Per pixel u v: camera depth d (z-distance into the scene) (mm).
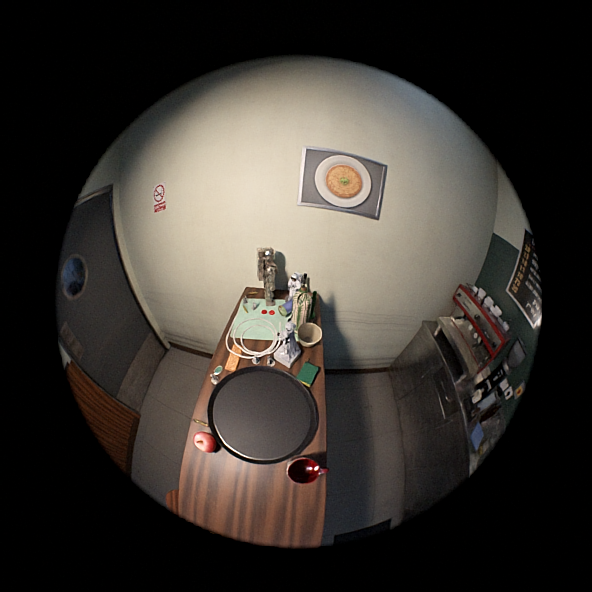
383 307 1036
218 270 911
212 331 1291
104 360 467
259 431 357
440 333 962
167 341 1526
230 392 448
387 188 565
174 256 838
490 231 449
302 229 753
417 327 1162
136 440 426
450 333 791
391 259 812
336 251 817
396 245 754
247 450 297
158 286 1001
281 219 724
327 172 557
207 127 335
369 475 657
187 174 512
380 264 840
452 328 898
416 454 568
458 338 801
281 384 503
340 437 1048
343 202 647
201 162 484
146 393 963
